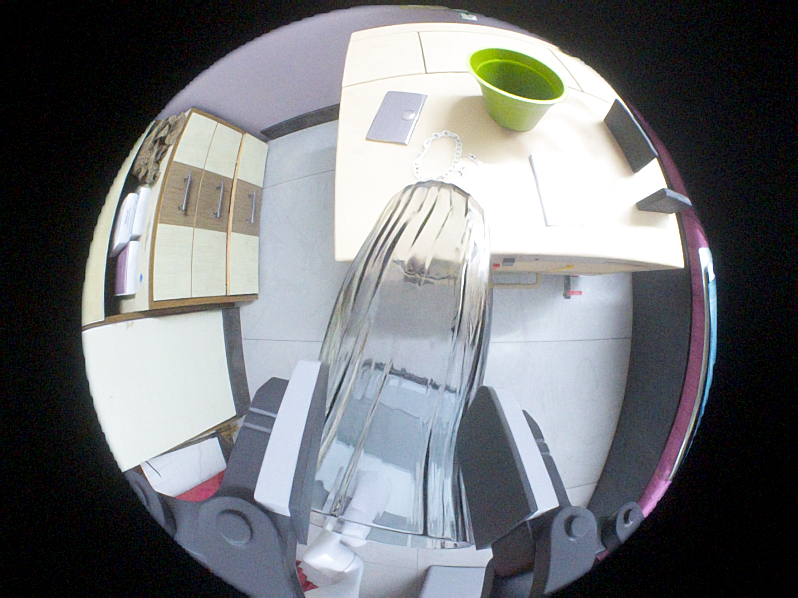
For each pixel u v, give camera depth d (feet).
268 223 3.346
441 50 0.997
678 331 1.454
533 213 1.030
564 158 0.941
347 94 1.140
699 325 1.096
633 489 1.614
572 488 2.786
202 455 3.154
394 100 1.073
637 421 2.058
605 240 0.963
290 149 3.196
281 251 3.331
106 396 1.249
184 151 1.833
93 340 1.143
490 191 1.060
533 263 1.465
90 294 1.071
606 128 0.858
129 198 1.450
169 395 2.278
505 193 1.047
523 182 1.024
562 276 2.668
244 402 3.533
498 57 0.691
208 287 2.584
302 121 2.912
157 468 2.143
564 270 1.905
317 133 3.095
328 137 3.068
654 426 1.656
